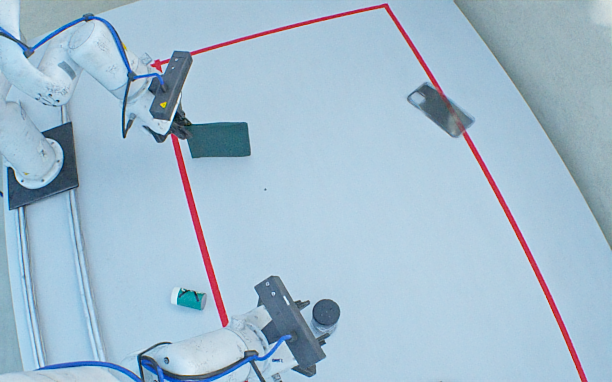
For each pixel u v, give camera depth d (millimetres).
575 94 988
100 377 412
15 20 596
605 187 977
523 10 1062
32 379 326
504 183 997
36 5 1479
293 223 952
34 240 925
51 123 1055
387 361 837
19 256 887
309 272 909
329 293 892
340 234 943
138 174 996
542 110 1131
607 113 903
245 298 886
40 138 899
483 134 1051
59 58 681
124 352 834
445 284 900
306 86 1100
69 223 944
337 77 1113
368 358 840
